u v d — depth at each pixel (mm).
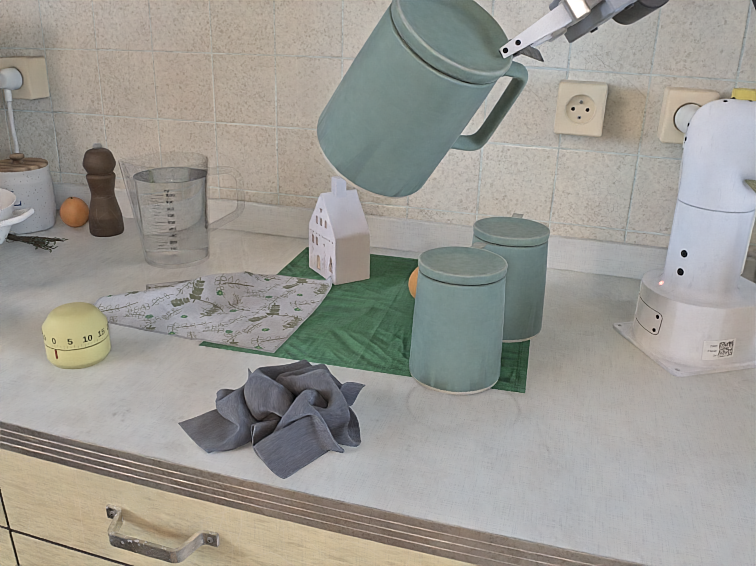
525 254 740
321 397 602
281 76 1047
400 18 405
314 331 792
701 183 687
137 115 1144
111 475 582
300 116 1062
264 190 1125
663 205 953
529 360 742
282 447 564
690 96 853
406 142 451
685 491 537
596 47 906
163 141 1147
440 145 462
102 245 1061
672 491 537
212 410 627
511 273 746
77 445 581
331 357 733
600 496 530
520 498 526
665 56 885
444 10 439
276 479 541
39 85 1154
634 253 972
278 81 1052
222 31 1048
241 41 1045
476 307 634
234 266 989
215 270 972
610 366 733
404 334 791
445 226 1040
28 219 1095
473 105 439
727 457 580
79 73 1147
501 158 996
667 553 472
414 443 592
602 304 893
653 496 531
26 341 749
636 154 941
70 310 693
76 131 1190
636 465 568
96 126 1174
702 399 671
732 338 715
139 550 600
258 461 562
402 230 1063
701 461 575
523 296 756
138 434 591
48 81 1172
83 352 688
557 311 868
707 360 722
